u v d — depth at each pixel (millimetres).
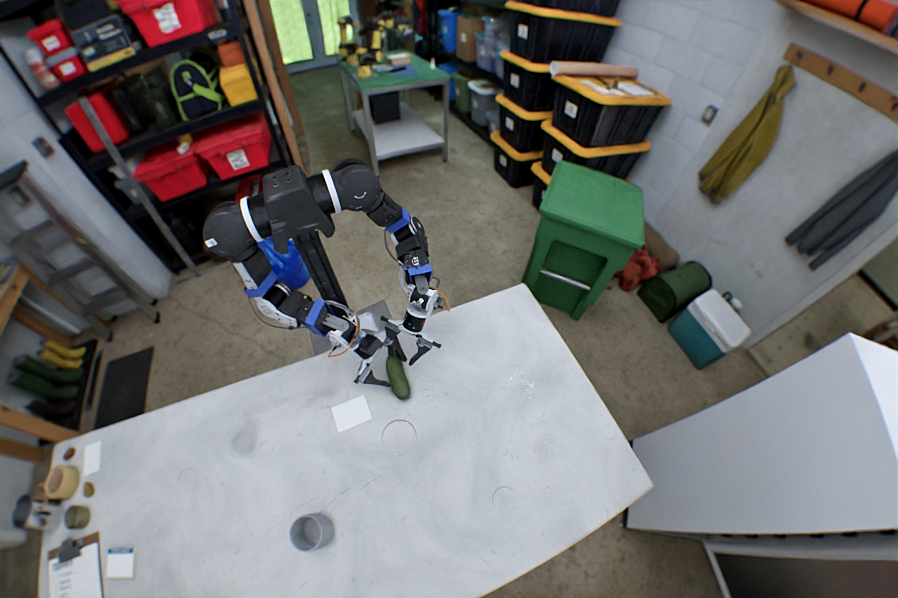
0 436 923
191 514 594
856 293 2142
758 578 754
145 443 679
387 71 2290
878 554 395
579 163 1846
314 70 5213
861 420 385
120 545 512
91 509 545
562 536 622
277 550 577
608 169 2005
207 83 1279
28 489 980
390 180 2694
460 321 970
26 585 721
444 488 689
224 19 1176
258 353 1661
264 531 598
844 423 421
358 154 2991
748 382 1602
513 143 2396
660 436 1142
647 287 1900
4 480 863
